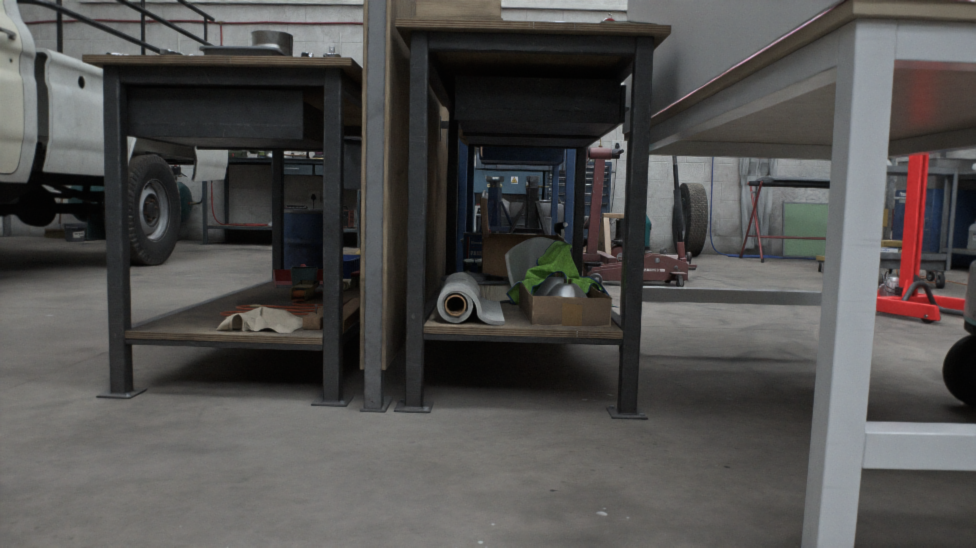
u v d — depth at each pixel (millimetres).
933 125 1718
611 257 4790
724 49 1258
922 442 850
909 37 802
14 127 3413
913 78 1144
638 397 1845
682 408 1752
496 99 1909
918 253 3508
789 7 962
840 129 840
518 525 1086
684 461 1381
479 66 1998
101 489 1167
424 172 1624
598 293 1849
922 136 1942
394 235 1719
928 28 801
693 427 1600
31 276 4162
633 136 1608
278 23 7787
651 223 7693
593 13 7736
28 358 2081
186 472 1255
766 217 7816
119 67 1645
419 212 1633
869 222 825
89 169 4105
